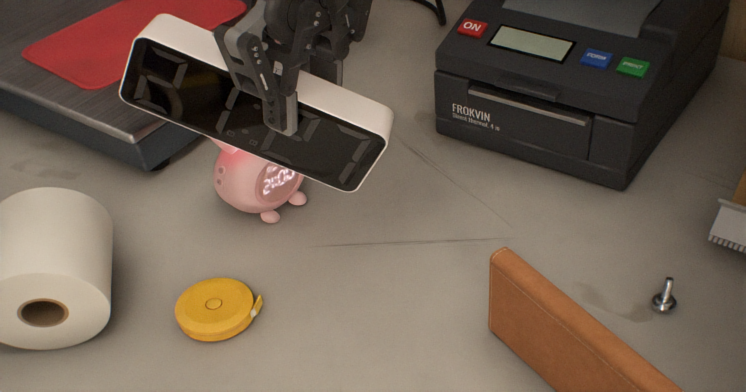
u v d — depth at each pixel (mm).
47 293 682
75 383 702
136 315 754
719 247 766
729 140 877
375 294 753
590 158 818
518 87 798
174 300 764
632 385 561
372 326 726
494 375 679
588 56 788
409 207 835
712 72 969
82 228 722
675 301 714
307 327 730
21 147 954
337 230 817
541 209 819
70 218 723
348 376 688
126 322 748
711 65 945
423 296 747
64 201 735
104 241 740
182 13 1000
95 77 908
